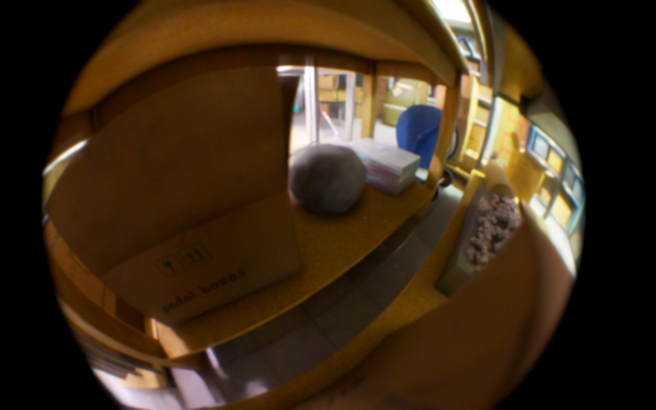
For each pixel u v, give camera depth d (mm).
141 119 78
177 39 127
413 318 231
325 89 1750
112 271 114
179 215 164
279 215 261
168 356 179
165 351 186
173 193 145
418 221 783
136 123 76
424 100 1931
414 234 718
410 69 474
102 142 54
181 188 148
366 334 224
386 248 671
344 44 390
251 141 168
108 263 105
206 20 112
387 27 122
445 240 362
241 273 286
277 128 175
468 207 421
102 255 94
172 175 133
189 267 210
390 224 505
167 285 197
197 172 151
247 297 339
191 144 129
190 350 213
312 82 596
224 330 270
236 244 243
